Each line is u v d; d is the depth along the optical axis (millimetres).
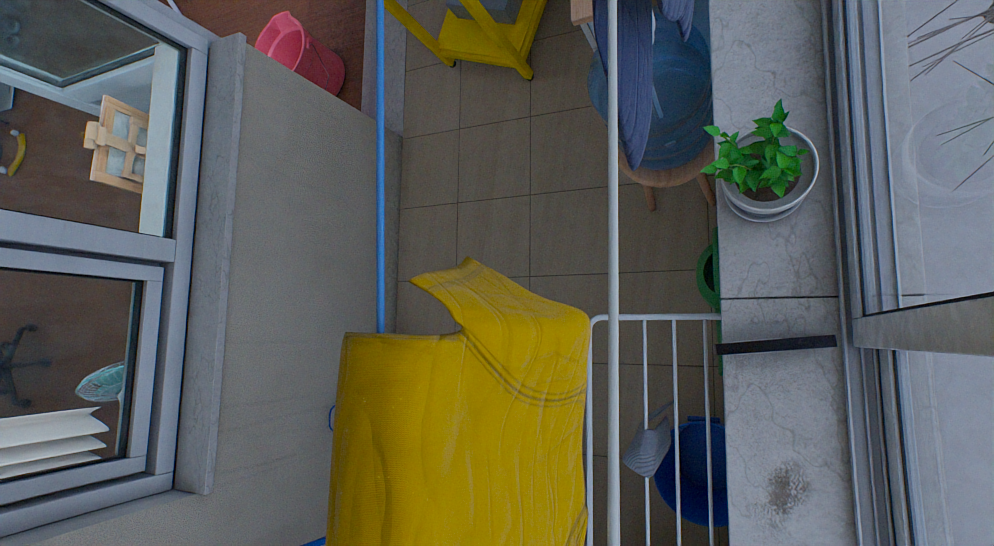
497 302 382
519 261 2077
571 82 2070
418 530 266
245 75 1622
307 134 1851
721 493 1641
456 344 313
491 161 2182
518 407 385
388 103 2446
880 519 743
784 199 774
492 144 2189
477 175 2203
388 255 2258
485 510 339
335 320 1943
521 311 389
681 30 445
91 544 1199
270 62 1713
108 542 1230
